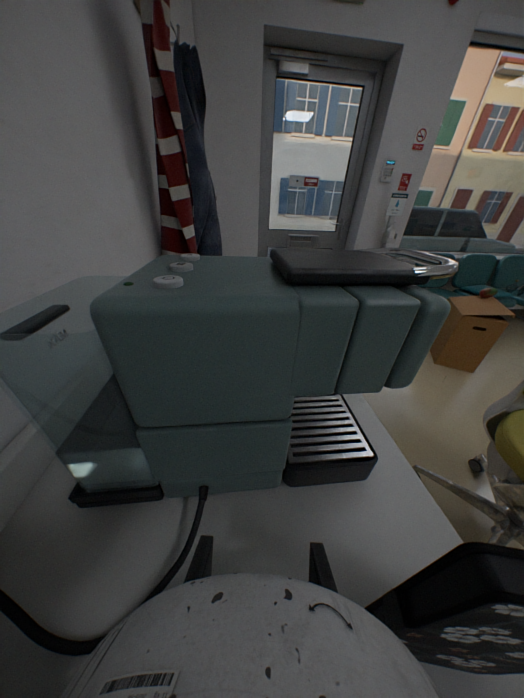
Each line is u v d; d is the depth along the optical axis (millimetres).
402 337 148
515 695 151
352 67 1879
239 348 139
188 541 197
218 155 1919
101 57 433
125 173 518
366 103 2024
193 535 200
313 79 1907
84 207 373
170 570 187
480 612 83
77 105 362
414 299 137
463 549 89
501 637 98
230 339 135
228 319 127
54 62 317
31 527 218
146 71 662
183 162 599
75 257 349
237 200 2111
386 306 134
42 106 295
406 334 148
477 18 1654
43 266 291
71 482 255
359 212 2342
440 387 1783
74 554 203
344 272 148
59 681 149
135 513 232
